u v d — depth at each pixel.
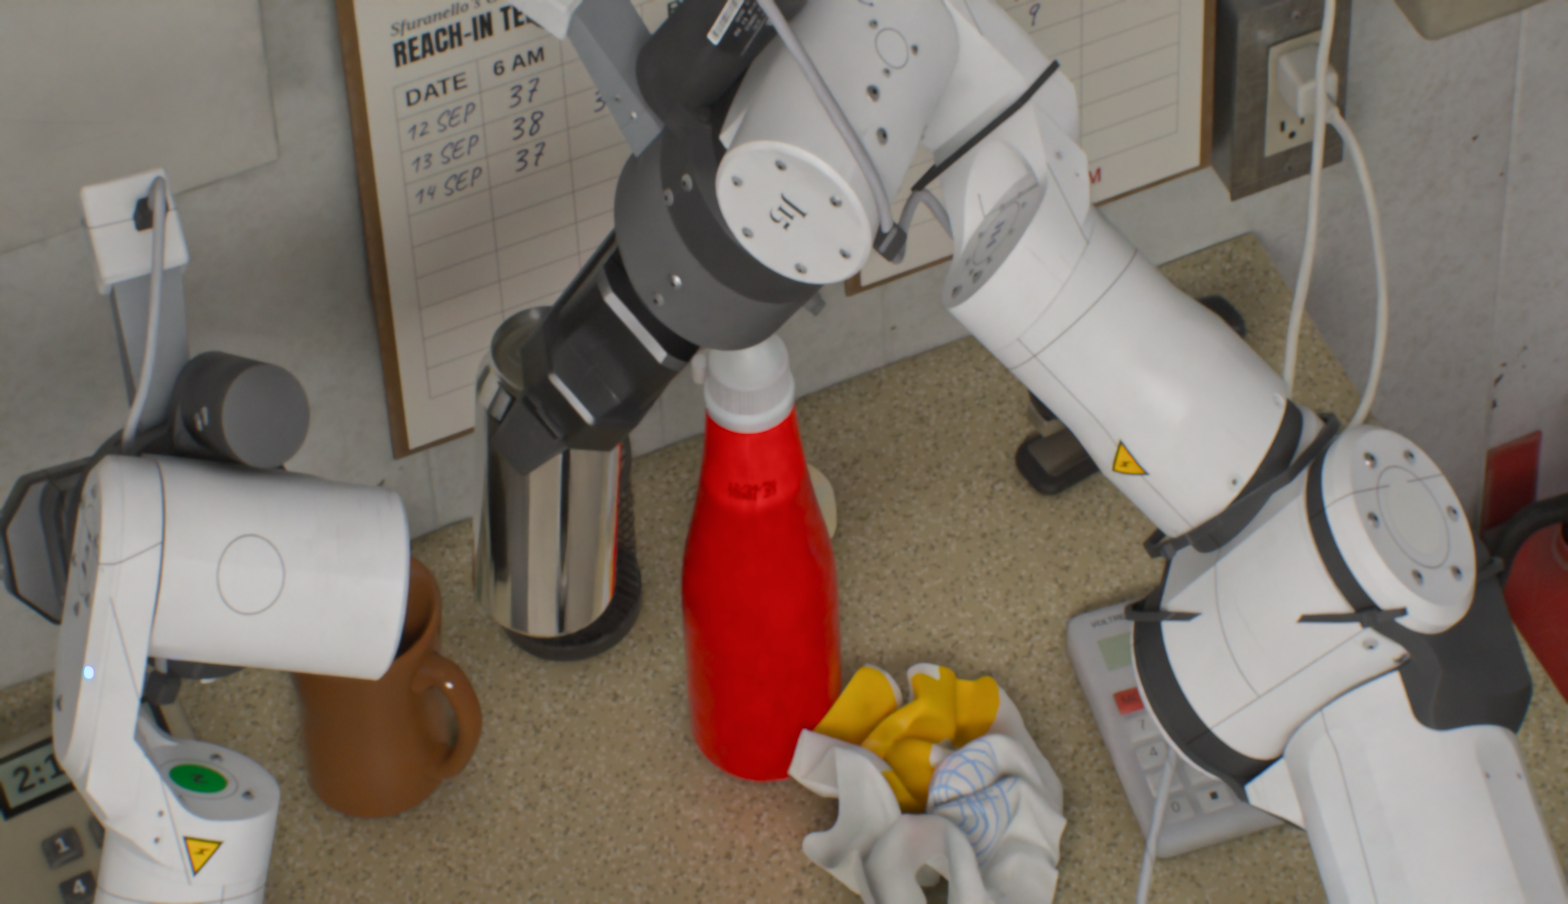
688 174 1.645
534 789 2.213
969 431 2.374
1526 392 2.663
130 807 1.574
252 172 2.152
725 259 1.649
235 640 1.568
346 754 2.179
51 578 1.743
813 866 2.170
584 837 2.190
